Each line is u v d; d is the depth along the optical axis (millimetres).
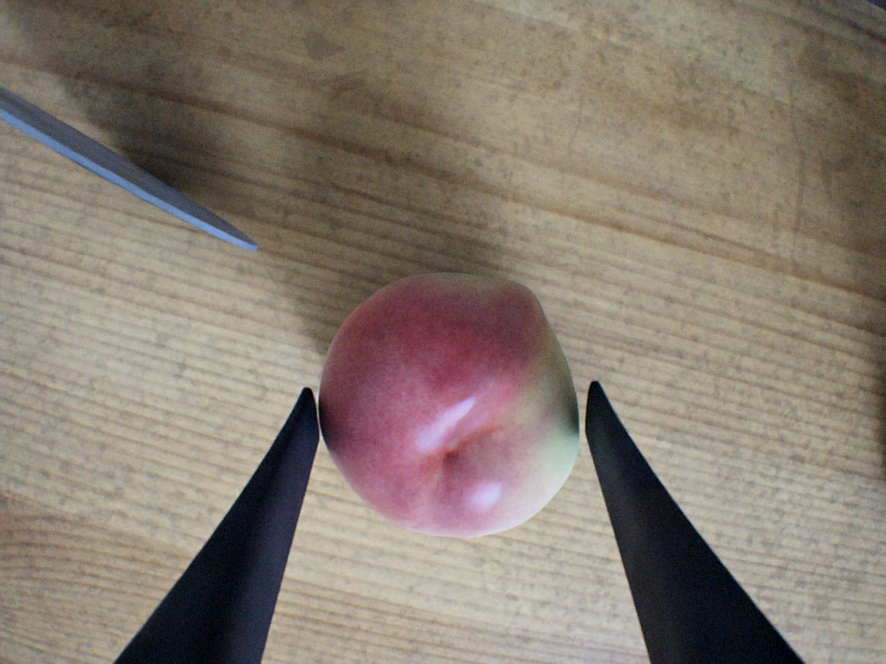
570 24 236
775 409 251
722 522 252
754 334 248
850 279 250
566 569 249
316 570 243
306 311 237
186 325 234
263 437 239
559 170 239
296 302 236
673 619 114
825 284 249
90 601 238
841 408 253
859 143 247
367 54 232
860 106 246
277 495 150
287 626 244
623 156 241
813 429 252
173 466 237
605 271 243
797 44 242
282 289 236
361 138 234
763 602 256
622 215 242
